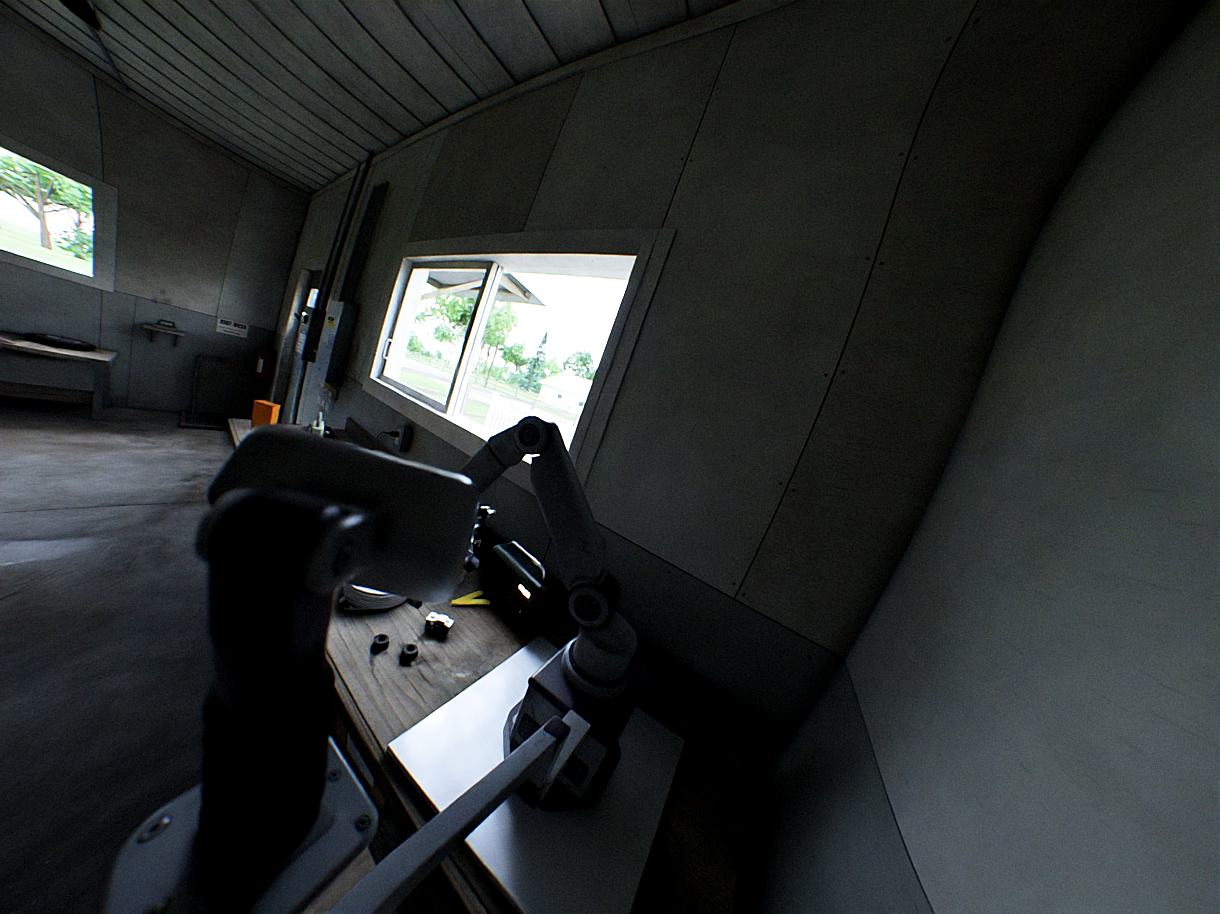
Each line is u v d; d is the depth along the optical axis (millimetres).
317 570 71
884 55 610
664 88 918
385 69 1366
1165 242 292
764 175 760
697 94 858
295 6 1165
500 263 1384
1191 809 161
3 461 1622
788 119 724
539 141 1213
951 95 550
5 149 1973
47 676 897
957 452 538
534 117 1242
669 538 869
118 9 1548
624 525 941
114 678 938
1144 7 455
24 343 2030
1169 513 205
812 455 701
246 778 75
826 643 664
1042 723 220
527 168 1239
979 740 260
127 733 838
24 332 2179
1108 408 270
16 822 690
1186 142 332
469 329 1438
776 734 700
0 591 1065
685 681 805
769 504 744
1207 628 175
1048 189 482
